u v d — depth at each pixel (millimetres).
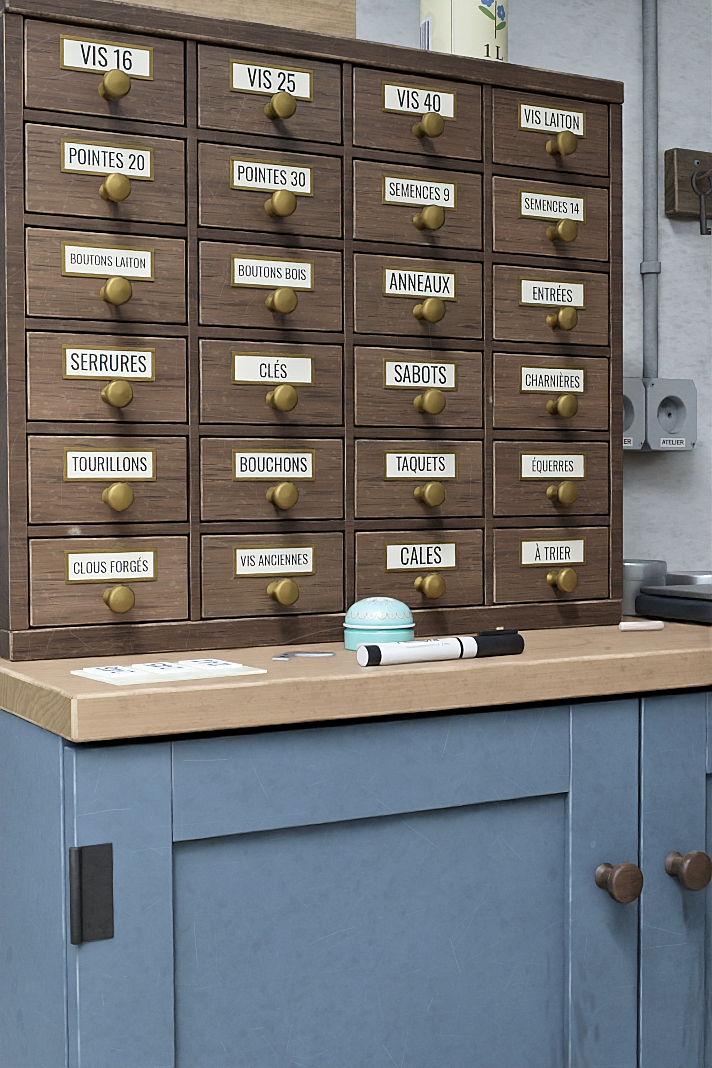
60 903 948
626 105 1605
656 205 1604
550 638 1233
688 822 1166
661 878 1154
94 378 1105
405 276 1232
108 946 937
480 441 1273
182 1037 971
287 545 1186
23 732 1011
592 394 1328
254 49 1161
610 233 1333
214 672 1002
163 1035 957
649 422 1571
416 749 1043
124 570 1121
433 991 1064
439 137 1244
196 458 1146
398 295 1228
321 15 1206
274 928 1001
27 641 1086
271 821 991
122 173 1111
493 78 1262
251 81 1160
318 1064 1021
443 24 1341
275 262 1174
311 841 1013
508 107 1277
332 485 1205
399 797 1038
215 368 1152
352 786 1020
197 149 1142
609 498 1342
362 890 1033
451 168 1250
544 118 1295
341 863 1025
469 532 1269
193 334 1142
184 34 1127
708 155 1634
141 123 1117
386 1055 1047
